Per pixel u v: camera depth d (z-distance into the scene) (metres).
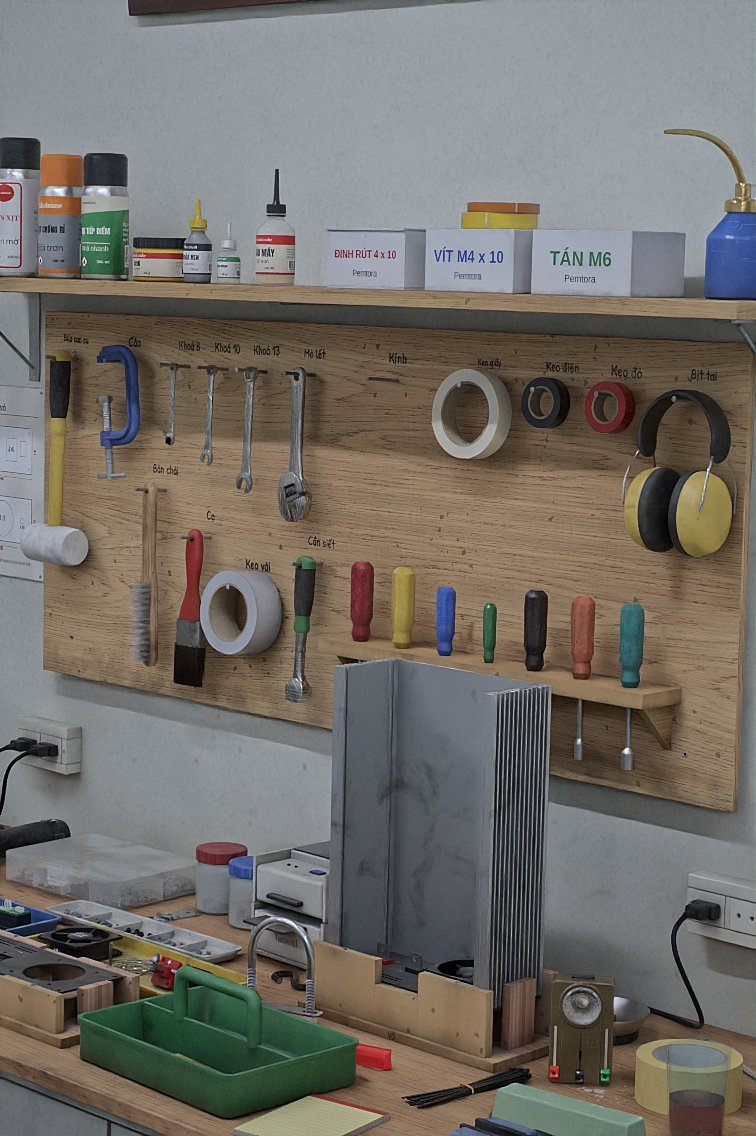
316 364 3.318
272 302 3.166
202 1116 2.604
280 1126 2.559
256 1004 2.684
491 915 2.787
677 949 2.997
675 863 2.990
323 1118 2.586
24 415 3.813
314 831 3.430
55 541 3.634
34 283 3.457
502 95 3.093
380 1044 2.858
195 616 3.466
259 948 3.202
